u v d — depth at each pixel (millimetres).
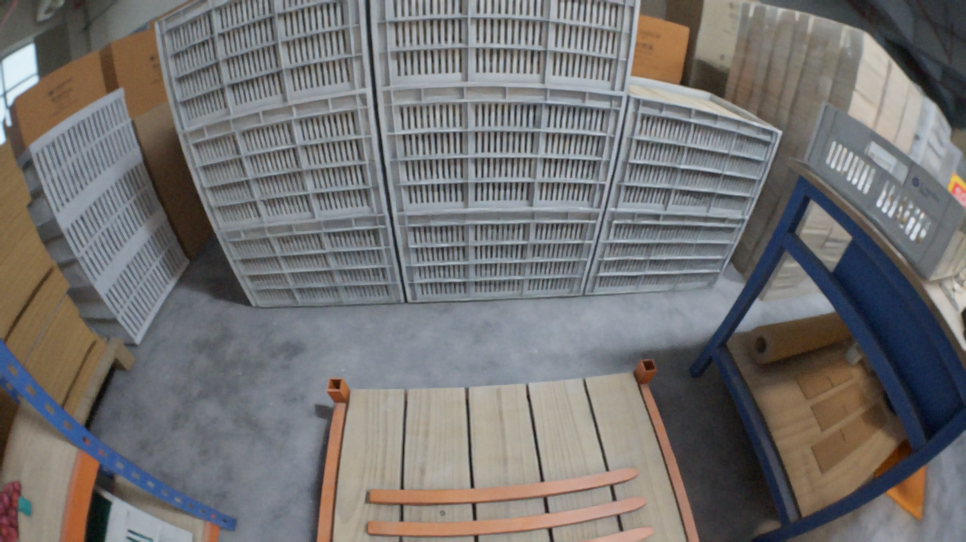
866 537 437
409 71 762
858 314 426
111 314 905
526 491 668
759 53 1055
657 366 1107
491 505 669
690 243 1238
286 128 815
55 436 234
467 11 668
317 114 797
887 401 647
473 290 1301
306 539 665
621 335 1214
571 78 802
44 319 512
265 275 1163
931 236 226
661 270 1311
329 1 602
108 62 652
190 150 786
